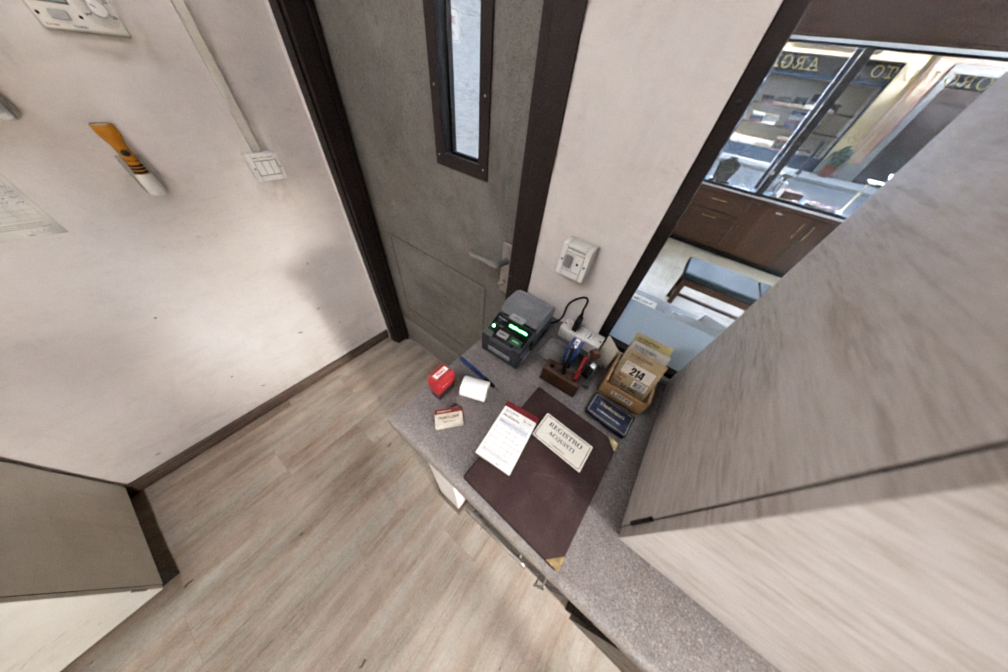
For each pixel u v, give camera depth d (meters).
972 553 0.130
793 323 0.306
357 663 0.894
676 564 0.332
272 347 1.296
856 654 0.222
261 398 1.385
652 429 0.536
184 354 1.037
